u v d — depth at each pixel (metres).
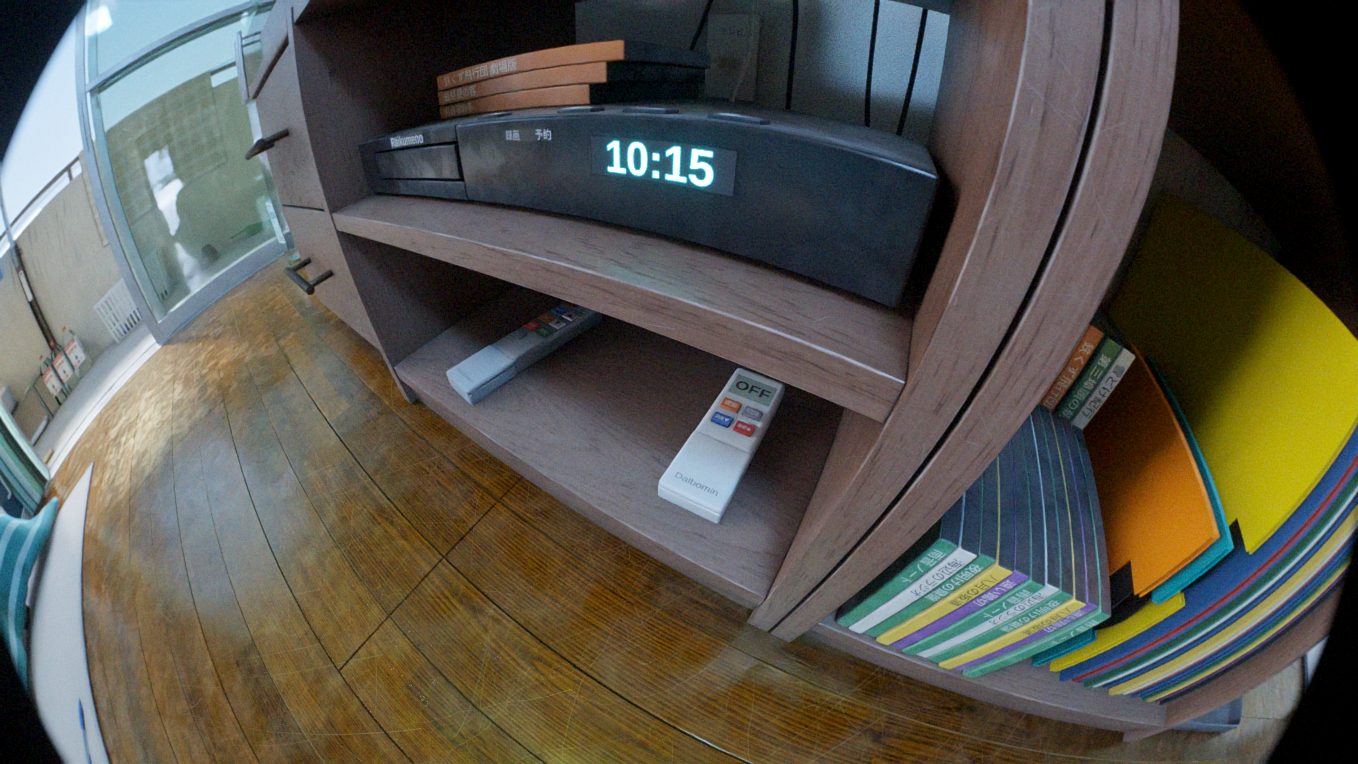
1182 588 0.071
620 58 0.178
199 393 0.434
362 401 0.436
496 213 0.200
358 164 0.260
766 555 0.259
